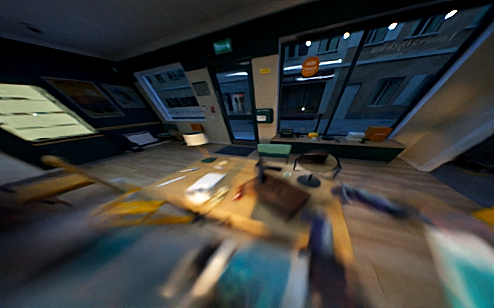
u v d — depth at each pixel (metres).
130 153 3.142
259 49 1.757
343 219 0.458
